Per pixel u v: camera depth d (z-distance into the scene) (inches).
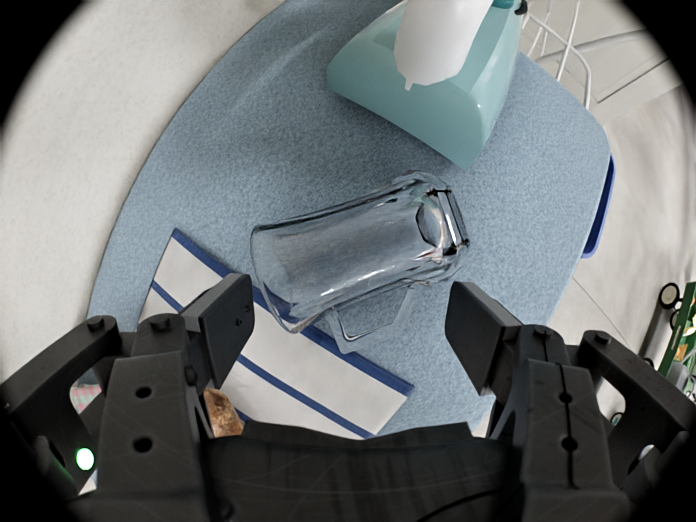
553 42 27.52
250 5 7.94
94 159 6.65
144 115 7.84
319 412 7.64
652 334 41.47
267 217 7.63
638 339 41.61
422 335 7.64
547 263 7.53
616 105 27.34
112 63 4.75
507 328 2.40
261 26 7.46
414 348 7.65
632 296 41.43
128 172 8.89
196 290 7.57
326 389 7.59
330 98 7.51
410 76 4.67
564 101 7.34
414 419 7.71
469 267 7.58
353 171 7.56
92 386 7.29
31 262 5.20
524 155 7.45
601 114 32.35
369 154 7.54
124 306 7.78
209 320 2.45
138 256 7.73
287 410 7.66
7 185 3.01
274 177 7.60
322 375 7.57
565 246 7.50
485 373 2.58
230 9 7.31
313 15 7.42
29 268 5.15
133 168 9.05
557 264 7.52
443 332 7.63
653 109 39.44
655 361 41.59
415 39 3.66
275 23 7.45
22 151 3.15
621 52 17.46
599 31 17.77
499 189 7.50
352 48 4.76
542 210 7.49
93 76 4.38
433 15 3.03
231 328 3.02
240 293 3.34
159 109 8.39
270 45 7.48
